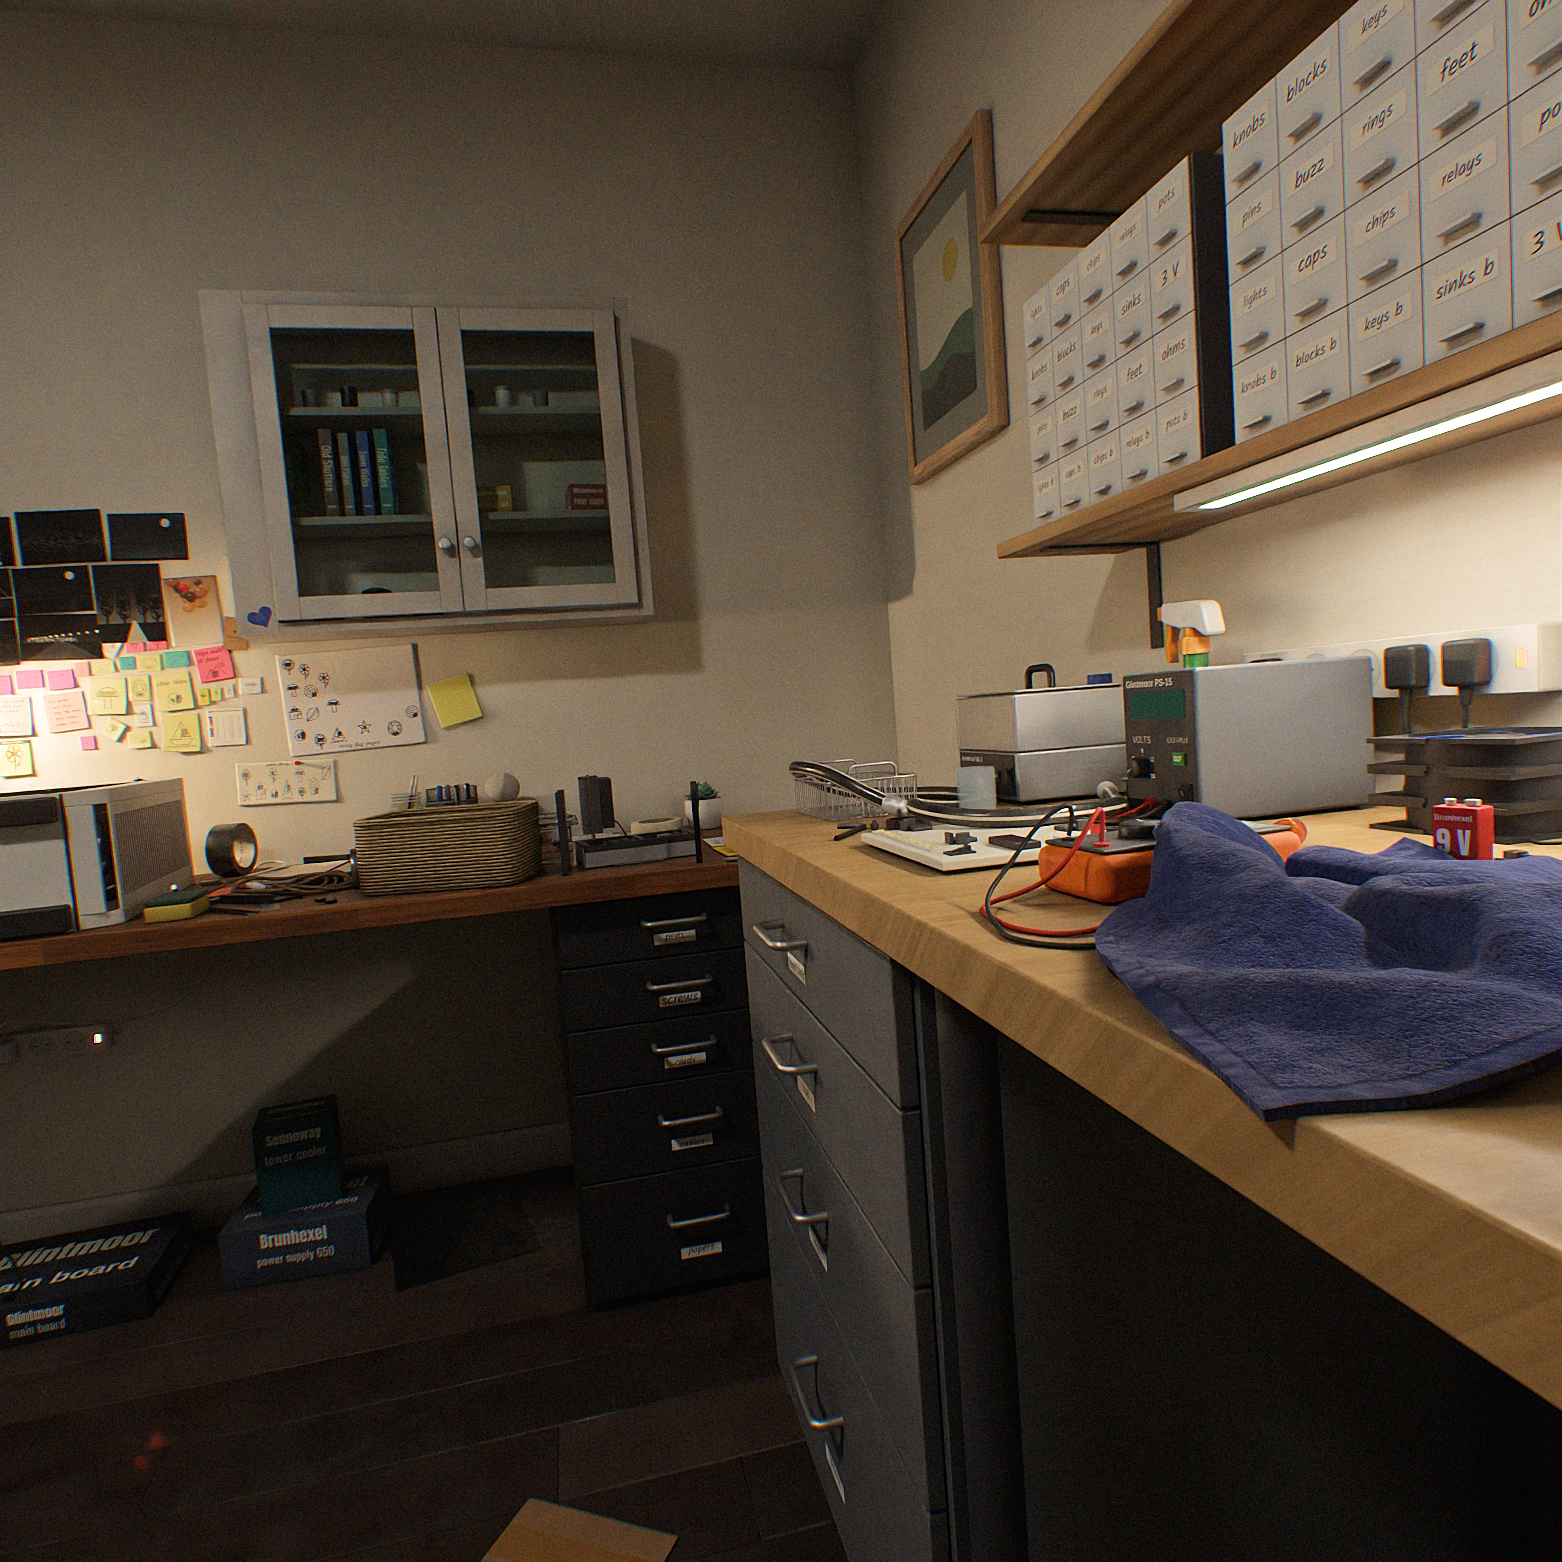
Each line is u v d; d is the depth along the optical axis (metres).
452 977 2.166
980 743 1.245
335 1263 1.848
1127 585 1.382
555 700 2.184
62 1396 1.549
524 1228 1.962
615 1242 1.649
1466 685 0.825
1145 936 0.471
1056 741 1.158
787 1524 1.200
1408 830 0.769
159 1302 1.796
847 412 2.300
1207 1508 0.777
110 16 1.918
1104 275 1.062
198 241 1.977
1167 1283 0.757
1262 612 1.127
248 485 1.861
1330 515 1.018
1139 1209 0.748
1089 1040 0.409
